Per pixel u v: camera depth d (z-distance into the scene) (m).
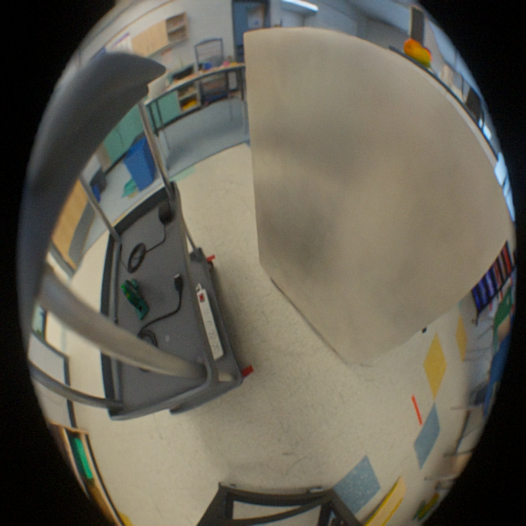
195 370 0.247
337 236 0.346
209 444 0.540
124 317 0.342
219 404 0.633
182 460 0.478
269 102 0.281
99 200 1.475
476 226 0.067
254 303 0.849
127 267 0.415
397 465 0.361
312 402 0.630
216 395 0.526
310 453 0.519
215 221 1.101
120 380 0.263
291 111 0.260
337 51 0.130
